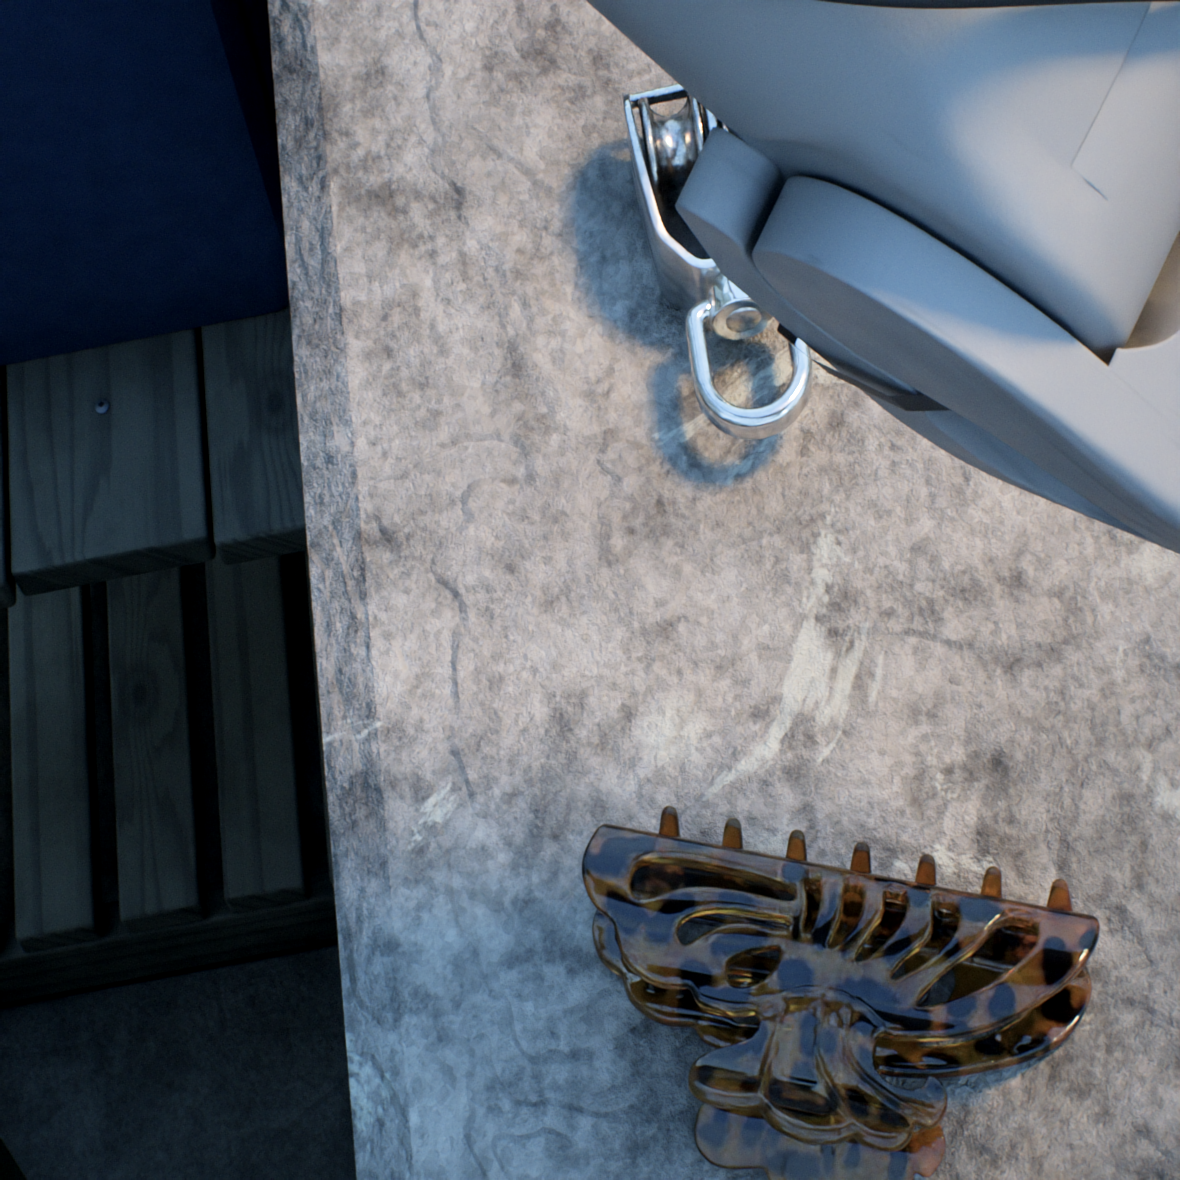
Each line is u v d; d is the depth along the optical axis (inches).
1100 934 22.70
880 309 14.93
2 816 66.45
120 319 46.20
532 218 26.22
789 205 15.28
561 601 24.53
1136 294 15.09
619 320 25.65
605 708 24.06
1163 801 23.10
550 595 24.57
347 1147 62.05
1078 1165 21.95
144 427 46.04
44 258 44.56
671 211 26.07
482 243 26.18
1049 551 24.16
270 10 28.03
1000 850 23.10
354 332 25.94
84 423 46.20
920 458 24.68
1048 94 14.26
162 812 62.47
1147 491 15.38
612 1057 22.75
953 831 23.21
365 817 23.98
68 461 45.93
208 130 42.52
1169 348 15.25
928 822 23.27
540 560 24.72
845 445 24.83
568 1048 22.82
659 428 25.13
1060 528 24.24
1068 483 16.20
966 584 24.13
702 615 24.31
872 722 23.70
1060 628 23.85
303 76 27.41
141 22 40.32
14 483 45.87
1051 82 14.25
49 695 64.03
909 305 14.78
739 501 24.72
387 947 23.39
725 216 15.54
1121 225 14.72
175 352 46.58
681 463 24.95
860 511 24.54
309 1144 62.18
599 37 26.99
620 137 26.48
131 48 40.74
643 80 26.72
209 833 65.64
